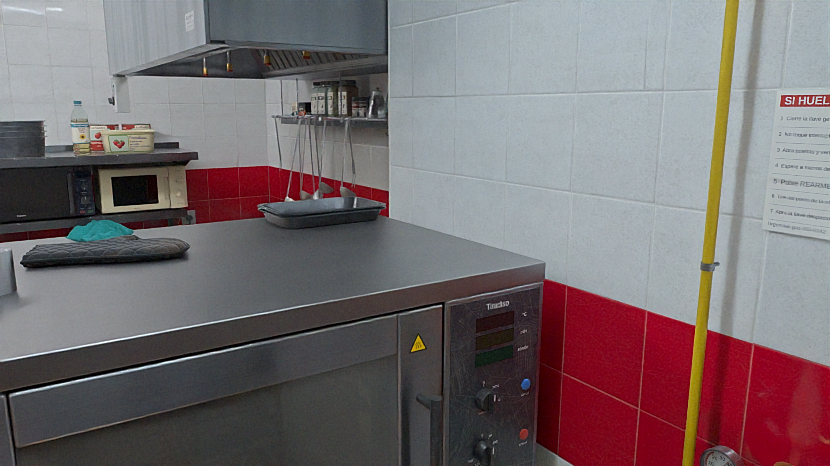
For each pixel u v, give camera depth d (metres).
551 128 1.302
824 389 0.903
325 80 3.247
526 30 1.332
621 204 1.172
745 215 0.974
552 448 1.402
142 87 3.605
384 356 1.045
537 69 1.317
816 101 0.868
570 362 1.327
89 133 3.153
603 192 1.205
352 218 1.620
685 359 1.091
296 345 0.949
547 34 1.283
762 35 0.923
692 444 1.016
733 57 0.900
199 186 3.877
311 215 1.535
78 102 3.110
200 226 1.581
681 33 1.033
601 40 1.170
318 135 3.391
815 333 0.905
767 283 0.957
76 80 3.415
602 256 1.223
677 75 1.047
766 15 0.916
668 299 1.108
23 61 3.266
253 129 4.008
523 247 1.413
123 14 2.447
